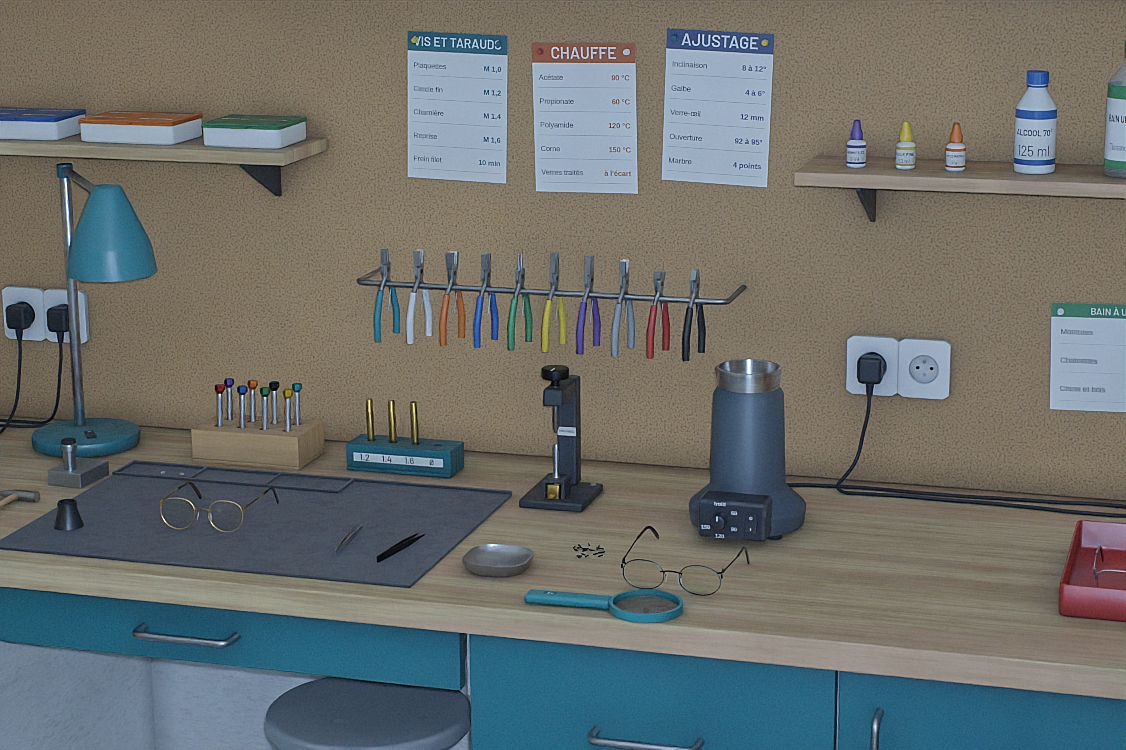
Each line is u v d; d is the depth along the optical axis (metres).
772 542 2.929
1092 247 3.021
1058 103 2.990
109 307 3.479
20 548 2.920
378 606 2.740
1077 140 2.994
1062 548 2.894
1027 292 3.060
